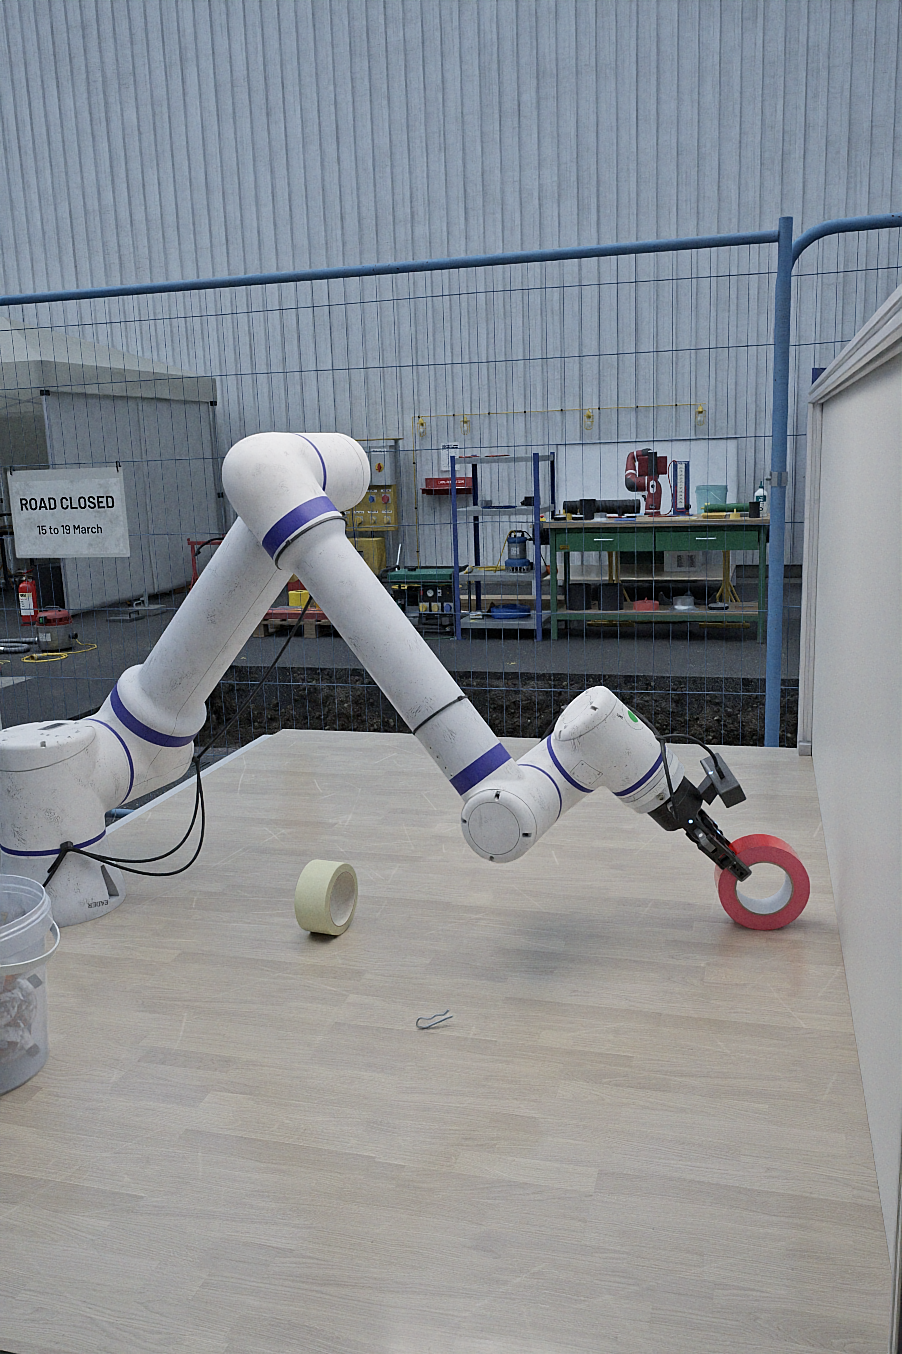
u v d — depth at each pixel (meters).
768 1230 0.969
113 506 3.683
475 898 1.710
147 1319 0.893
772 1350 0.841
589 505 8.043
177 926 1.646
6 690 7.034
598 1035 1.299
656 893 1.704
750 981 1.416
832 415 1.957
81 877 1.677
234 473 1.456
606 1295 0.901
